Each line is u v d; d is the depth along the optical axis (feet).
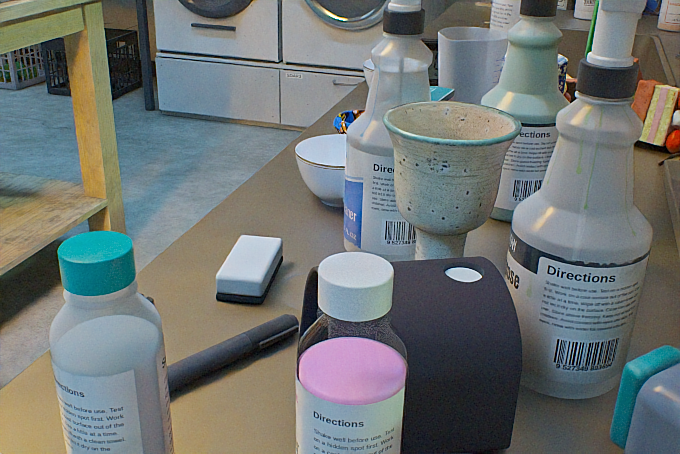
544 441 1.554
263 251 2.131
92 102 7.746
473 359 1.401
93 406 1.160
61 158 11.360
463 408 1.438
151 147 11.900
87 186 8.203
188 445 1.519
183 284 2.107
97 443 1.191
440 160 1.709
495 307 1.435
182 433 1.551
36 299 7.652
